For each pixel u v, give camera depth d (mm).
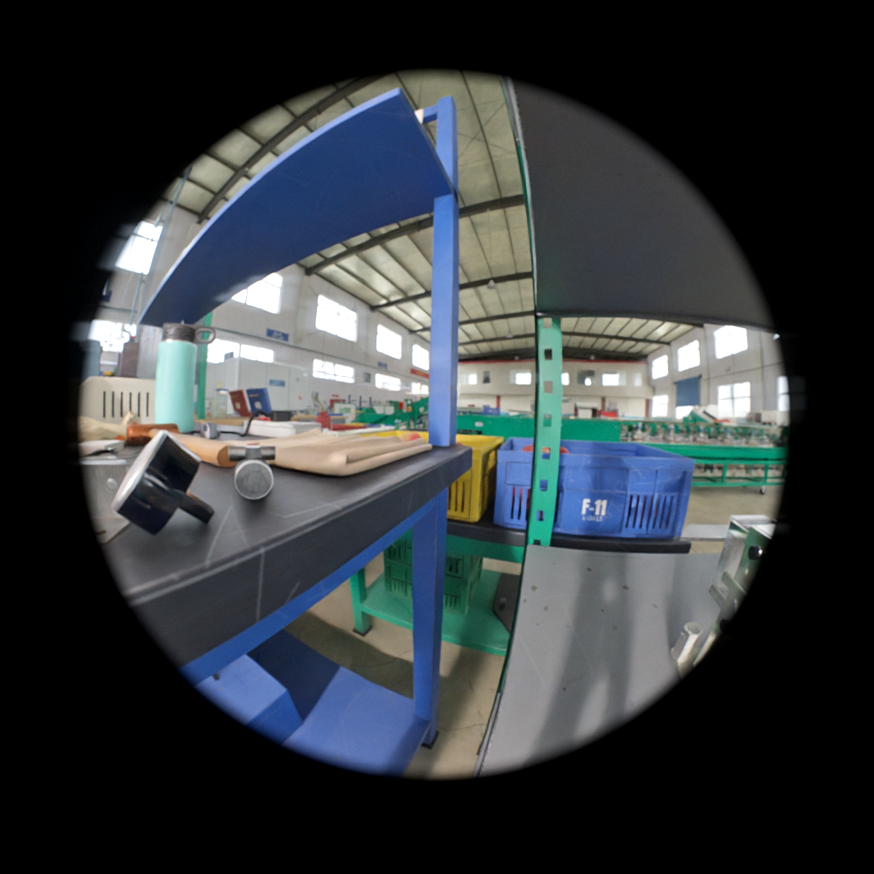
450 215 390
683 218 109
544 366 358
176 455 79
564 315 332
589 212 138
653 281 205
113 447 184
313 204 391
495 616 785
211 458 189
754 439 1858
